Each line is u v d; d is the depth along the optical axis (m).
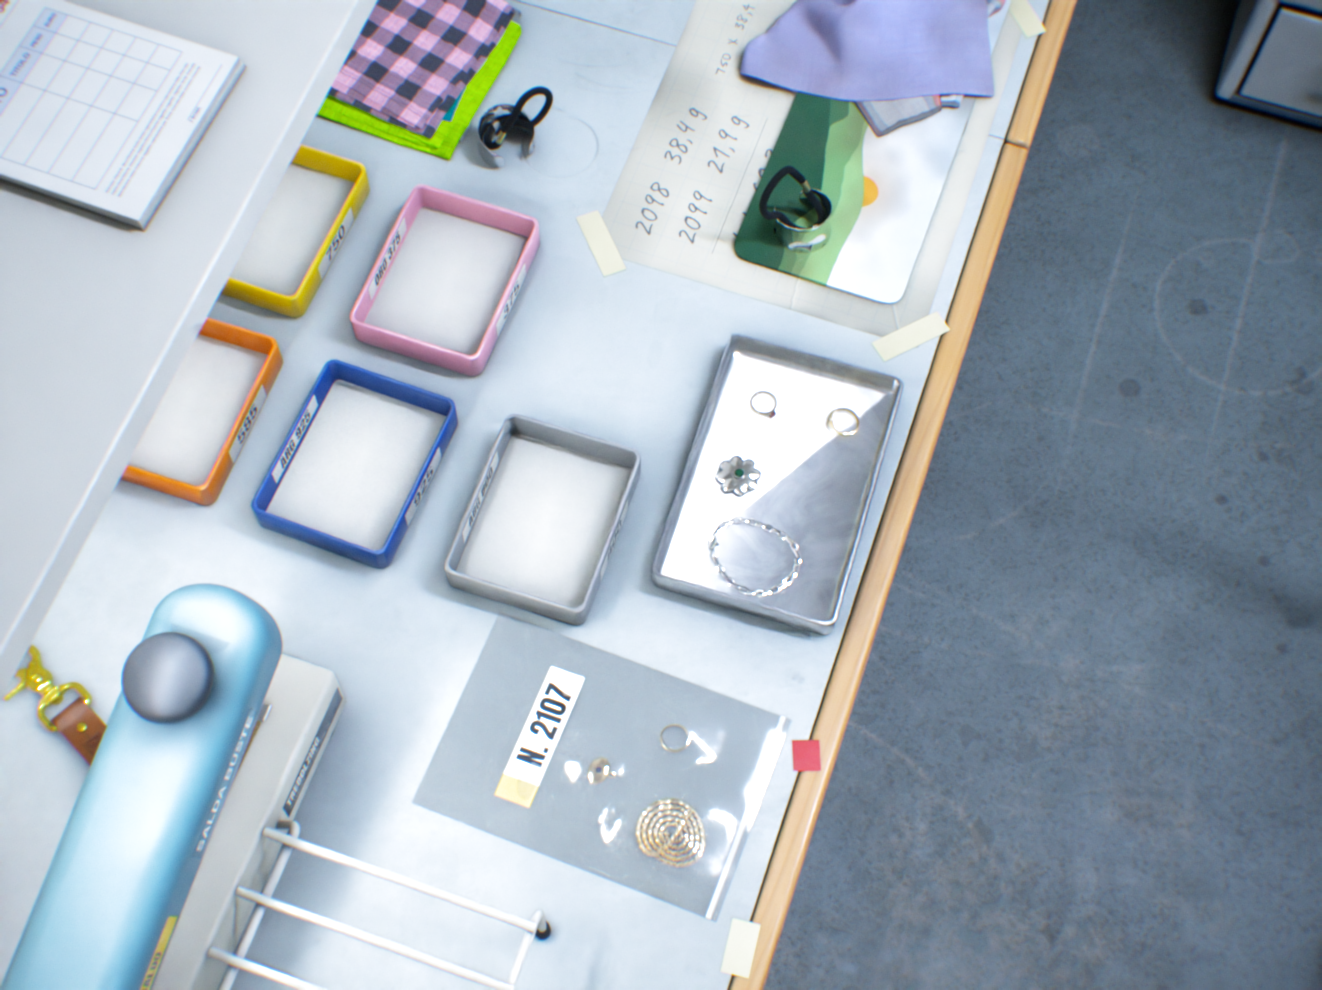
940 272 1.398
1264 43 2.458
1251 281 2.467
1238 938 2.073
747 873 1.190
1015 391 2.386
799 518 1.300
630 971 1.161
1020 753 2.167
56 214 0.837
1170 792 2.148
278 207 1.410
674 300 1.384
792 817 1.207
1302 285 2.465
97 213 0.836
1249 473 2.337
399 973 1.158
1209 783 2.153
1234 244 2.494
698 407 1.343
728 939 1.170
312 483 1.305
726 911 1.178
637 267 1.397
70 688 1.233
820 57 1.481
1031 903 2.087
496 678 1.247
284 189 1.418
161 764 1.012
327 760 1.220
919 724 2.181
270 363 1.325
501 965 1.161
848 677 1.251
